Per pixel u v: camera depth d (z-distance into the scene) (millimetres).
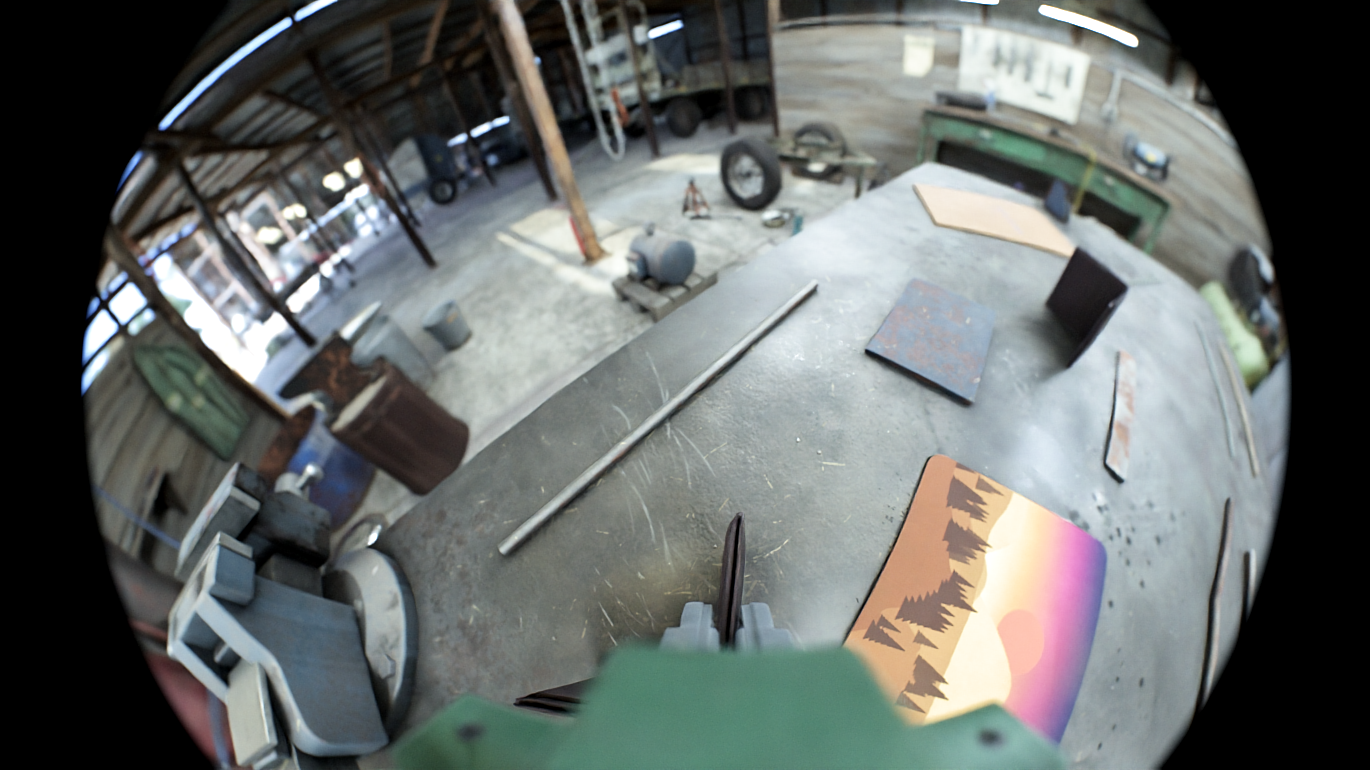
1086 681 73
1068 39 1564
